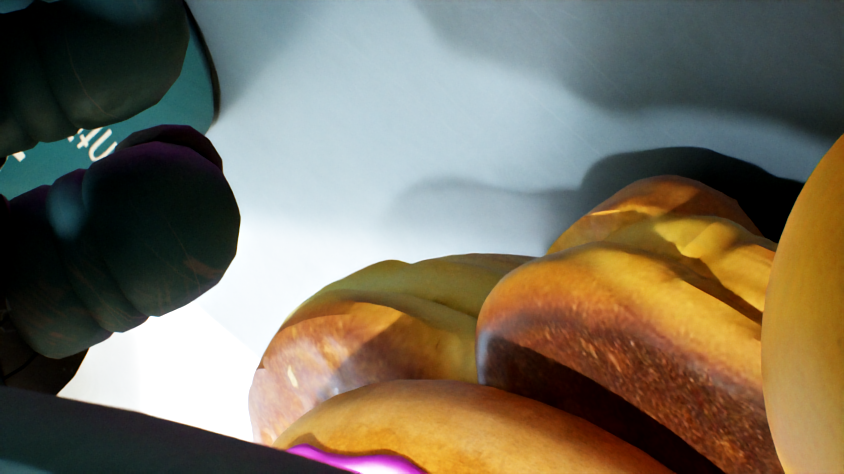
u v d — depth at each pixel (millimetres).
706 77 307
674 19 301
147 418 84
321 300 350
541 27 329
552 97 342
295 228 462
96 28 165
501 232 392
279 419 368
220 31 414
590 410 304
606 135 339
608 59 322
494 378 317
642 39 311
